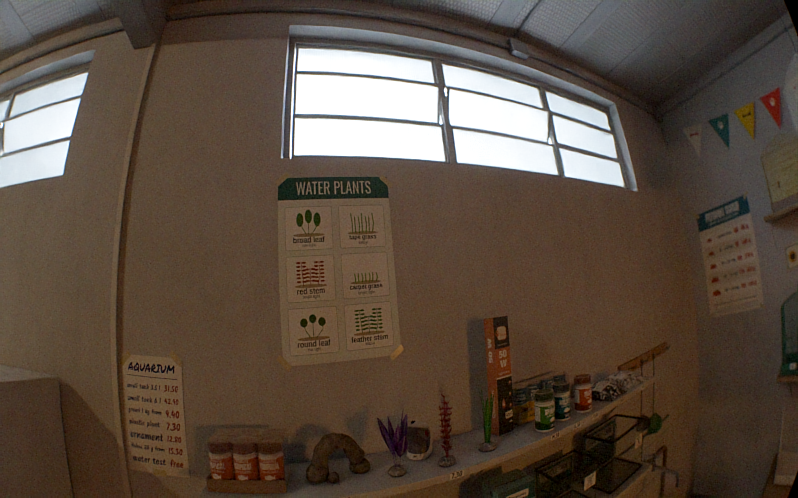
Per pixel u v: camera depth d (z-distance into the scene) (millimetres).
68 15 703
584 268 1142
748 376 951
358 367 865
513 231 1073
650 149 1502
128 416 668
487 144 1199
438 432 884
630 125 1468
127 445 649
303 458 782
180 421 711
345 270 902
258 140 907
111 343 680
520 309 1026
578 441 1002
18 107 714
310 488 622
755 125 882
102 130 774
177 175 826
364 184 962
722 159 1164
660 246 1355
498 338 866
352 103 1094
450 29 1163
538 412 776
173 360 737
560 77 1333
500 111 1244
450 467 677
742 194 1040
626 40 1162
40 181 677
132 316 725
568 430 746
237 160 881
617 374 966
